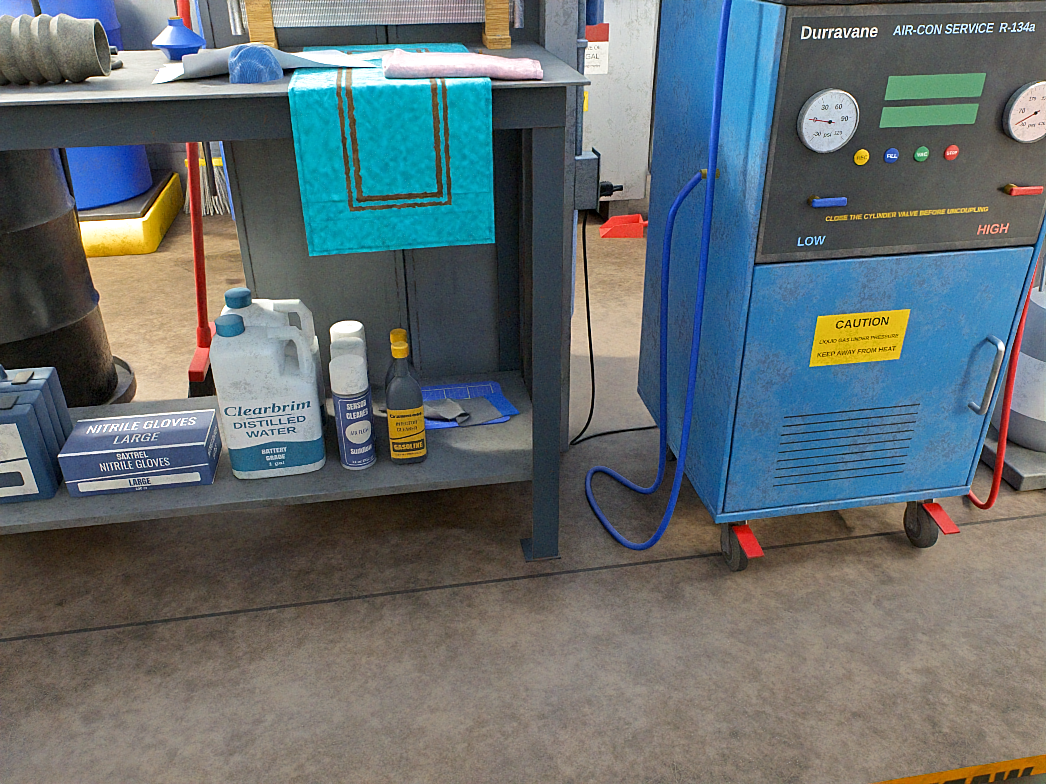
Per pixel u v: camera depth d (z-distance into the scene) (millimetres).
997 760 1270
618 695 1378
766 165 1247
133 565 1659
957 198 1322
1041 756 159
